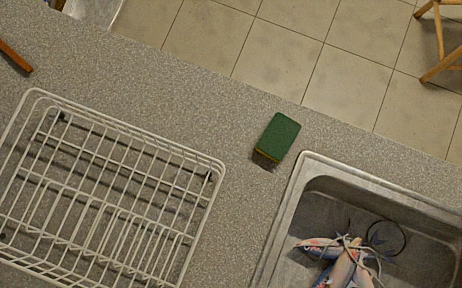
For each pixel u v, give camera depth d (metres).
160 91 1.008
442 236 1.091
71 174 0.966
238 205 0.963
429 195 0.979
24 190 0.957
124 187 0.964
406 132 1.938
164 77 1.015
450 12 2.056
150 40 1.988
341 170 0.982
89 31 1.032
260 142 0.959
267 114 1.005
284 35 2.011
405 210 1.002
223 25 2.012
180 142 0.987
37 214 0.948
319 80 1.974
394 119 1.948
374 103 1.960
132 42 1.029
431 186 0.983
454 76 1.995
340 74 1.982
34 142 0.978
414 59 2.006
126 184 0.942
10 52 1.001
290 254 1.112
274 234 0.950
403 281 1.107
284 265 1.106
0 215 0.926
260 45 1.998
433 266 1.116
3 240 0.935
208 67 1.971
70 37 1.028
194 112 1.001
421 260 1.118
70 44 1.024
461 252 1.106
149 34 1.994
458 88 1.985
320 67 1.986
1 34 1.024
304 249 1.077
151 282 0.927
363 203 1.085
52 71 1.010
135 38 1.988
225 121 0.999
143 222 0.951
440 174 0.989
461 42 2.029
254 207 0.963
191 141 0.988
